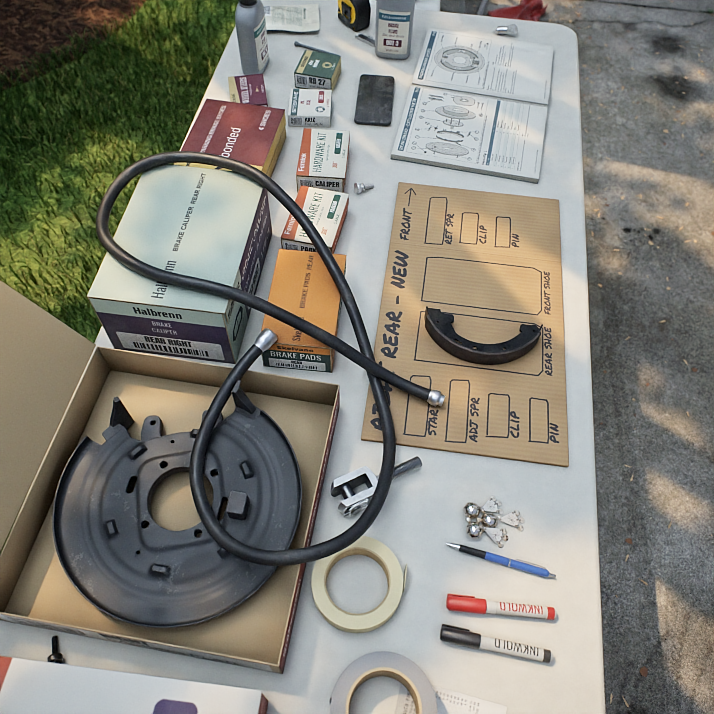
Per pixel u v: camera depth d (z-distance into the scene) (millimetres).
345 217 1173
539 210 1184
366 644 797
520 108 1316
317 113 1284
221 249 956
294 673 779
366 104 1328
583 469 925
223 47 2659
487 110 1312
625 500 1681
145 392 974
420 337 1031
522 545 866
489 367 1004
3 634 794
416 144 1264
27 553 840
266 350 965
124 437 903
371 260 1121
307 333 922
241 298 897
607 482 1707
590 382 1004
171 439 901
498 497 901
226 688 681
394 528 874
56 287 1975
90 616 806
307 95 1312
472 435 943
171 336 963
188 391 976
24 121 2403
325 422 954
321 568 821
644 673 1466
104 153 2295
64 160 2271
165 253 949
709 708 1432
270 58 1418
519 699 769
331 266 992
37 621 752
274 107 1331
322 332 925
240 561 831
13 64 2573
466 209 1181
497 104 1321
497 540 865
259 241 1059
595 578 846
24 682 680
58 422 872
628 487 1700
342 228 1159
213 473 892
